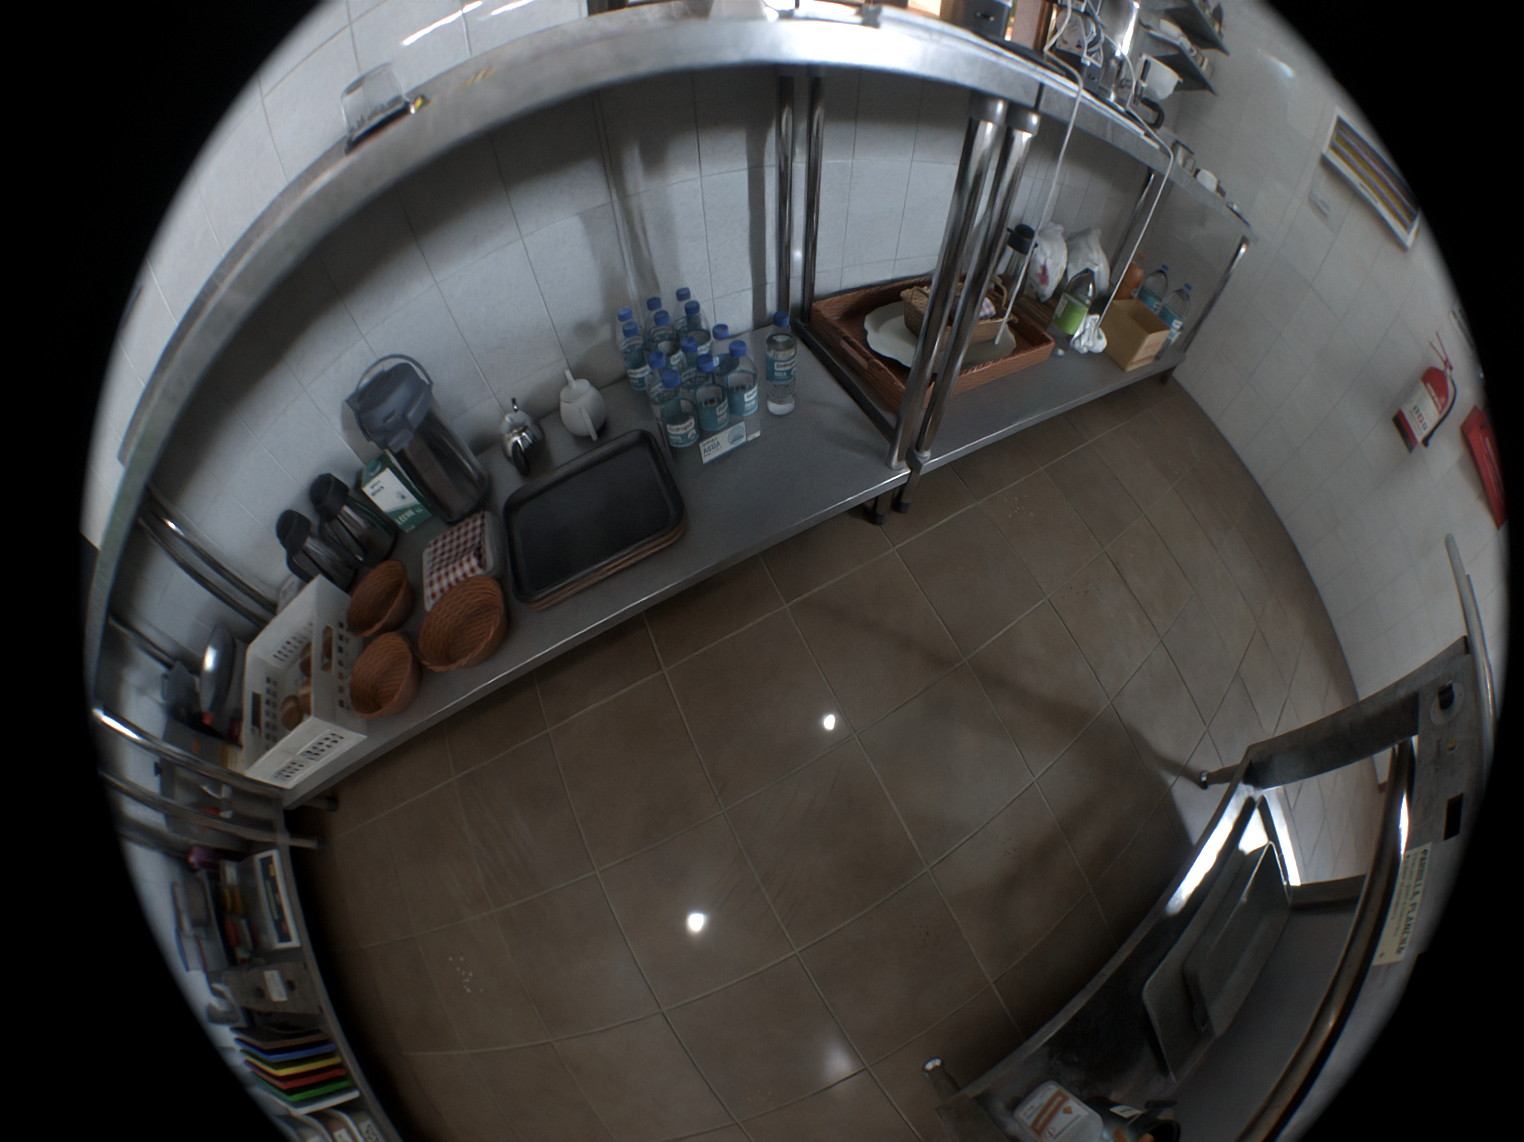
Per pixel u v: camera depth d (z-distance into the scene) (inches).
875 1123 18.46
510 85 4.72
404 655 25.36
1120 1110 9.51
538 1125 15.36
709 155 25.16
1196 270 43.52
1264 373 39.83
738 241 33.39
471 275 22.69
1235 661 35.09
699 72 18.55
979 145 12.76
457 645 26.25
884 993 24.08
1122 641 36.23
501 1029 19.81
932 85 24.36
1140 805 29.29
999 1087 14.57
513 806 28.86
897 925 26.47
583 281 29.13
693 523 31.12
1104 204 43.96
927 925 26.35
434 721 24.74
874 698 33.97
